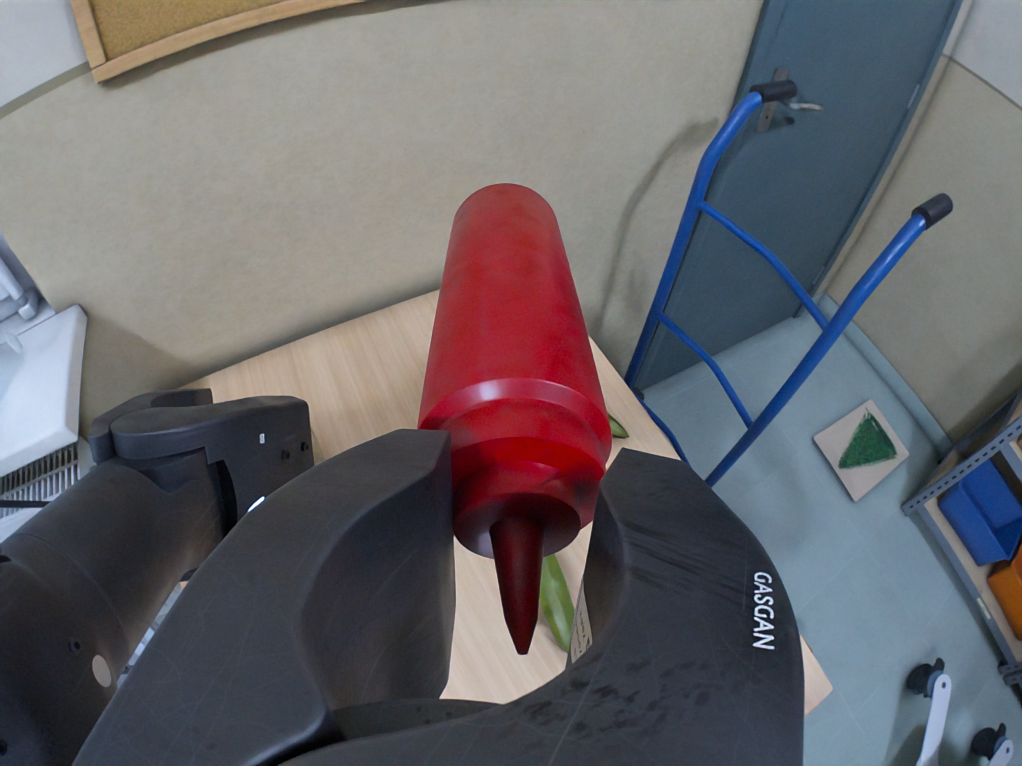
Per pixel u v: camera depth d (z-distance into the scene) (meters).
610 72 0.624
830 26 0.699
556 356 0.133
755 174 0.982
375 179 0.597
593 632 0.081
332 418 0.643
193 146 0.432
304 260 0.634
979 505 1.262
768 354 1.741
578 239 0.884
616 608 0.054
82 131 0.339
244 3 0.339
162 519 0.165
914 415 1.600
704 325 1.461
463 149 0.626
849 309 0.551
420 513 0.087
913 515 1.356
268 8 0.352
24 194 0.335
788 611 0.052
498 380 0.122
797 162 1.022
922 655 1.057
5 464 0.343
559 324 0.147
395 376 0.689
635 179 0.827
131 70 0.329
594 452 0.120
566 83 0.611
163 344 0.596
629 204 0.873
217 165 0.466
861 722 0.959
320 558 0.058
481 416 0.119
